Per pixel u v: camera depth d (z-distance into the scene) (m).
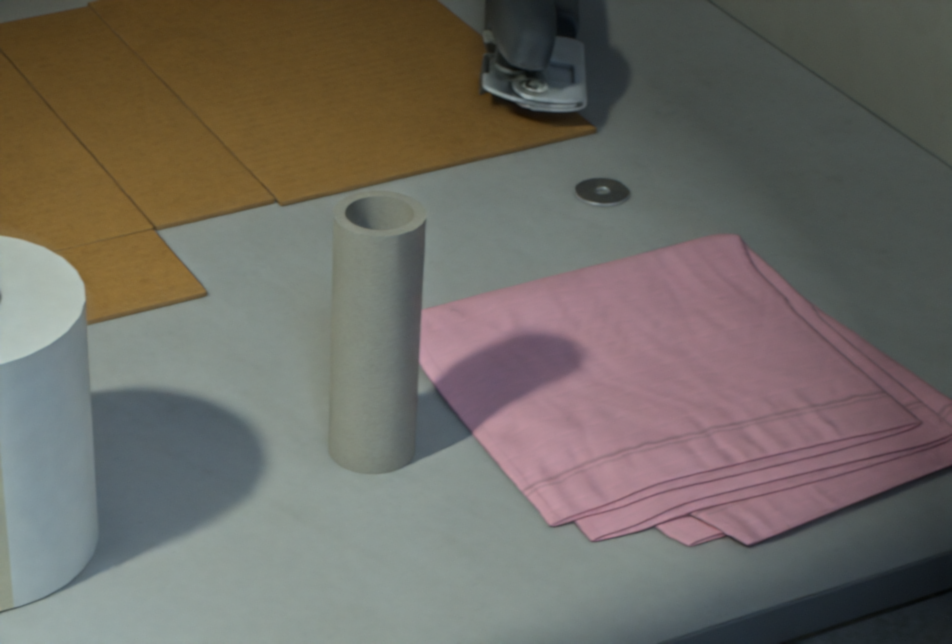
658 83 1.167
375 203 0.868
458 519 0.887
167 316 1.000
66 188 1.080
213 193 1.076
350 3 1.233
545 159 1.106
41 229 1.051
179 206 1.067
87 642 0.831
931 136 1.197
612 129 1.129
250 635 0.834
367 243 0.847
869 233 1.052
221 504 0.895
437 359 0.960
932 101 1.189
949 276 1.023
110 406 0.947
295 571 0.863
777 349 0.962
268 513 0.890
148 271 1.022
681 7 1.235
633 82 1.168
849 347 0.964
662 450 0.906
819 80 1.169
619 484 0.893
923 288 1.015
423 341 0.966
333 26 1.211
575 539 0.877
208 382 0.960
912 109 1.205
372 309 0.863
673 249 1.016
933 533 0.879
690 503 0.885
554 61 1.137
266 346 0.981
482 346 0.963
